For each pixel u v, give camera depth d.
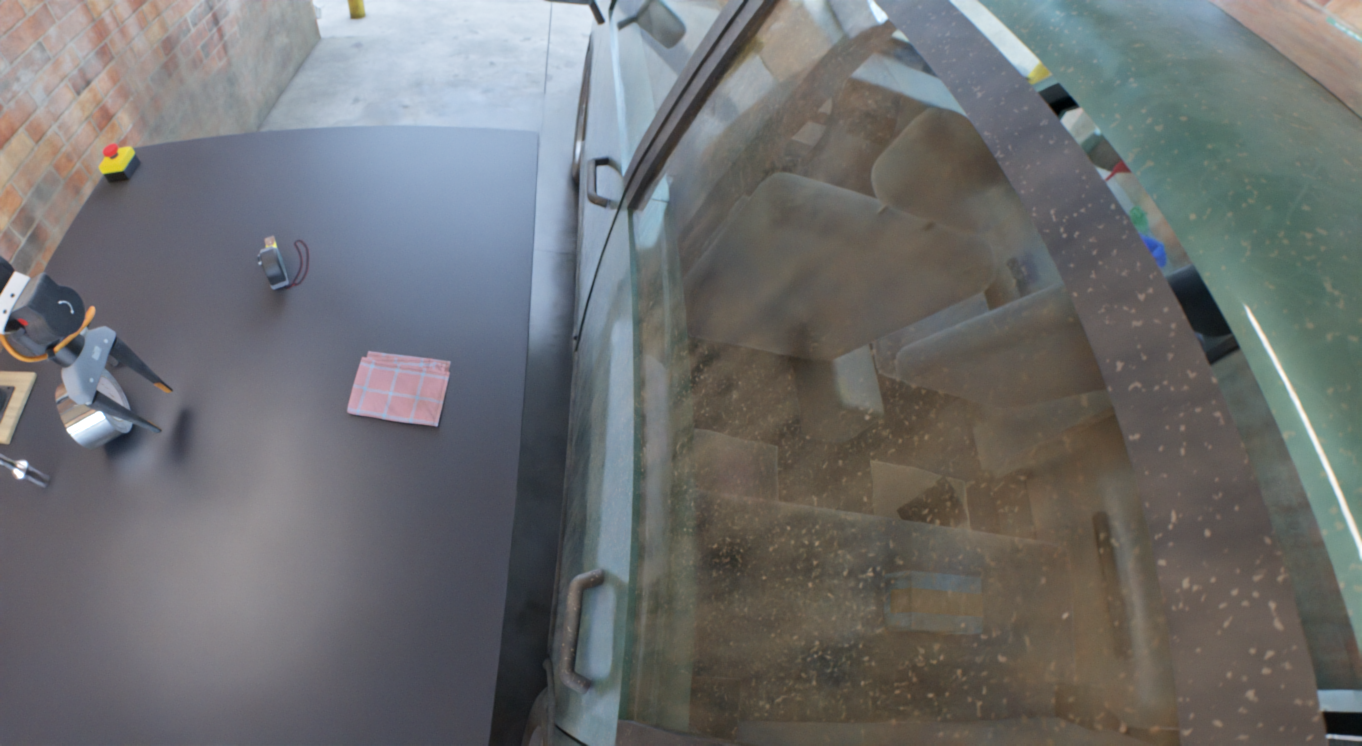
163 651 0.641
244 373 0.790
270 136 1.026
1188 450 0.106
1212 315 0.411
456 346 0.784
